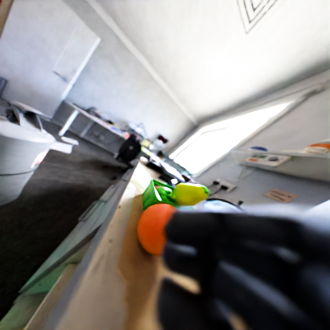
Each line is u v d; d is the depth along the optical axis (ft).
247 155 1.550
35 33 3.699
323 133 1.430
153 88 5.633
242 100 3.694
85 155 4.372
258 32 2.139
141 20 3.351
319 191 1.067
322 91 1.959
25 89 4.416
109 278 0.194
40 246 1.336
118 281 0.198
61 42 3.928
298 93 2.181
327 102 1.724
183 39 3.101
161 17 2.942
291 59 2.192
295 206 1.110
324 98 1.819
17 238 1.280
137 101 5.817
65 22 3.702
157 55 4.195
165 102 6.143
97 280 0.182
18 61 3.966
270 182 1.451
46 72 4.271
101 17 3.999
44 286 0.853
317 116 1.669
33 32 3.679
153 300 0.202
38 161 1.352
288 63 2.266
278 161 1.070
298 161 1.040
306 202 1.075
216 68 3.265
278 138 1.888
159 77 5.307
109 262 0.215
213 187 2.134
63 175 2.643
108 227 0.284
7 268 1.065
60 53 4.070
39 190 1.952
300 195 1.144
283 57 2.234
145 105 6.012
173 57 3.838
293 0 1.648
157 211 0.298
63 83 4.555
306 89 2.100
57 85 4.555
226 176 2.103
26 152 1.115
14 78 4.182
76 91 5.049
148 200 0.442
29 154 1.155
